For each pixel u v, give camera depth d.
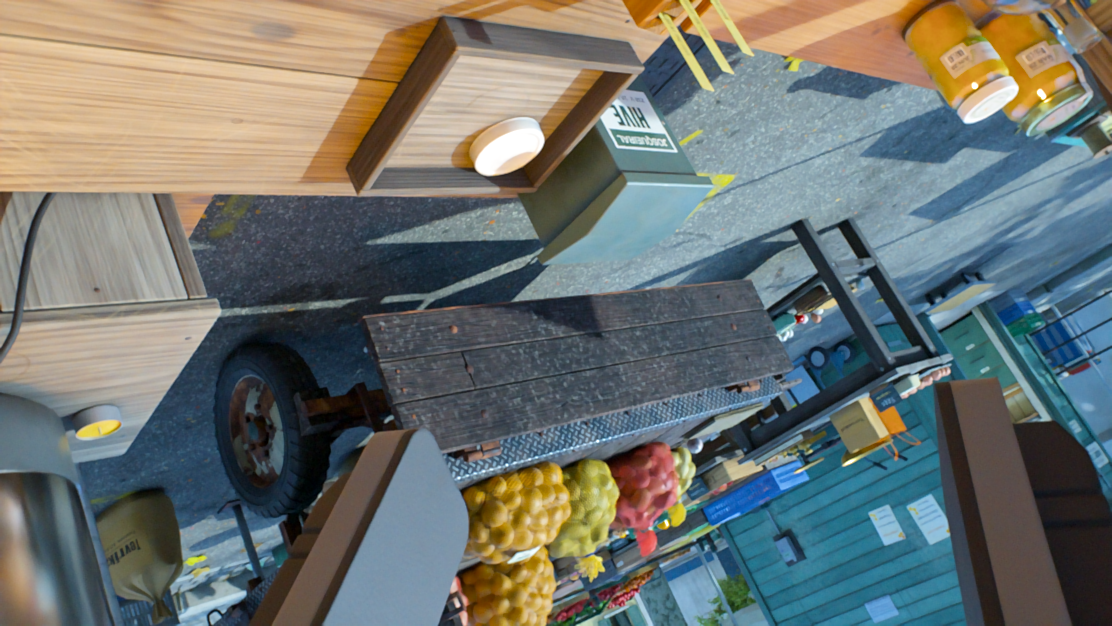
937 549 7.527
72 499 0.713
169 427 3.316
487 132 0.767
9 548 0.633
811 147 3.569
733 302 3.153
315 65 0.617
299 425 2.713
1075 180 6.184
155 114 0.593
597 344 2.608
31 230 0.669
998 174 5.166
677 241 3.872
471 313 2.357
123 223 0.738
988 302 9.500
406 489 0.121
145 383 0.804
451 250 3.011
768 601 8.714
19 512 0.652
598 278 3.861
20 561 0.634
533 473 2.397
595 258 0.919
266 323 2.908
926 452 7.530
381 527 0.114
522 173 0.849
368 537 0.111
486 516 2.277
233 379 2.965
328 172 0.736
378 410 3.199
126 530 3.692
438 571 0.127
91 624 0.660
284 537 3.211
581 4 0.682
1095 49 1.251
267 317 2.873
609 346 2.637
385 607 0.113
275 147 0.677
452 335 2.281
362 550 0.109
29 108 0.543
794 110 3.189
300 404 2.691
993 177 5.178
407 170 0.766
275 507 2.822
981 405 0.099
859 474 7.954
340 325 3.163
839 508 8.119
